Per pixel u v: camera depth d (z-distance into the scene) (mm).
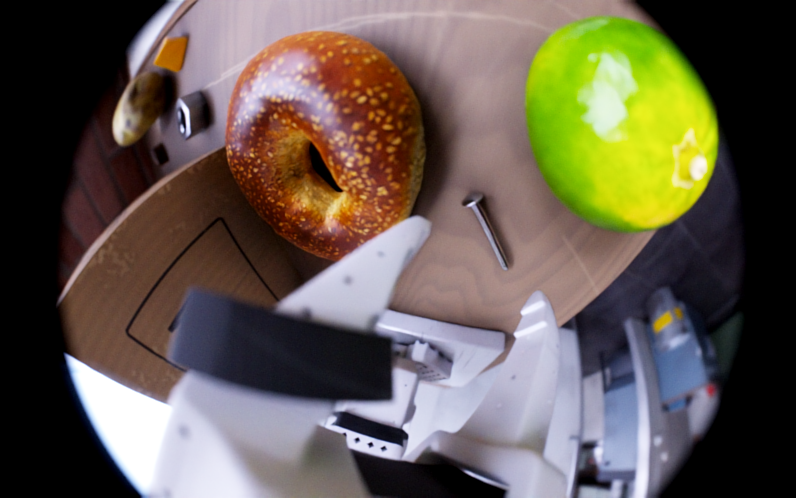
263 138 50
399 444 84
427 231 56
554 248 78
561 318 109
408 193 64
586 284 83
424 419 595
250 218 106
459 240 93
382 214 68
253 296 119
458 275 110
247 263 110
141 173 132
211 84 52
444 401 645
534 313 61
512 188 67
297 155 66
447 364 162
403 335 152
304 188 76
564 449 433
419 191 81
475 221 83
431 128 61
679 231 399
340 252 88
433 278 118
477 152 62
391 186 58
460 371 187
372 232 75
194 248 70
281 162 63
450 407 629
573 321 903
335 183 90
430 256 106
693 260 382
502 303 116
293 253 148
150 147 101
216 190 76
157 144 95
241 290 107
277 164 62
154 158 89
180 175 52
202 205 70
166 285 54
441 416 604
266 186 66
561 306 101
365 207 66
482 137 58
